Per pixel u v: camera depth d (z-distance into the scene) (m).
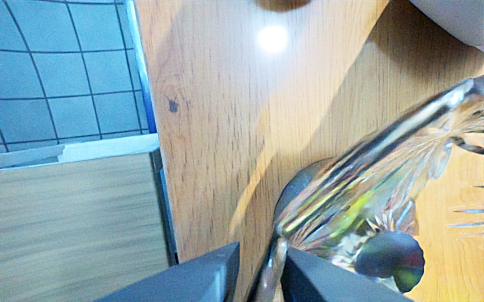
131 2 0.994
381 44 0.206
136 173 0.305
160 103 0.195
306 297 0.060
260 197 0.214
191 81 0.195
